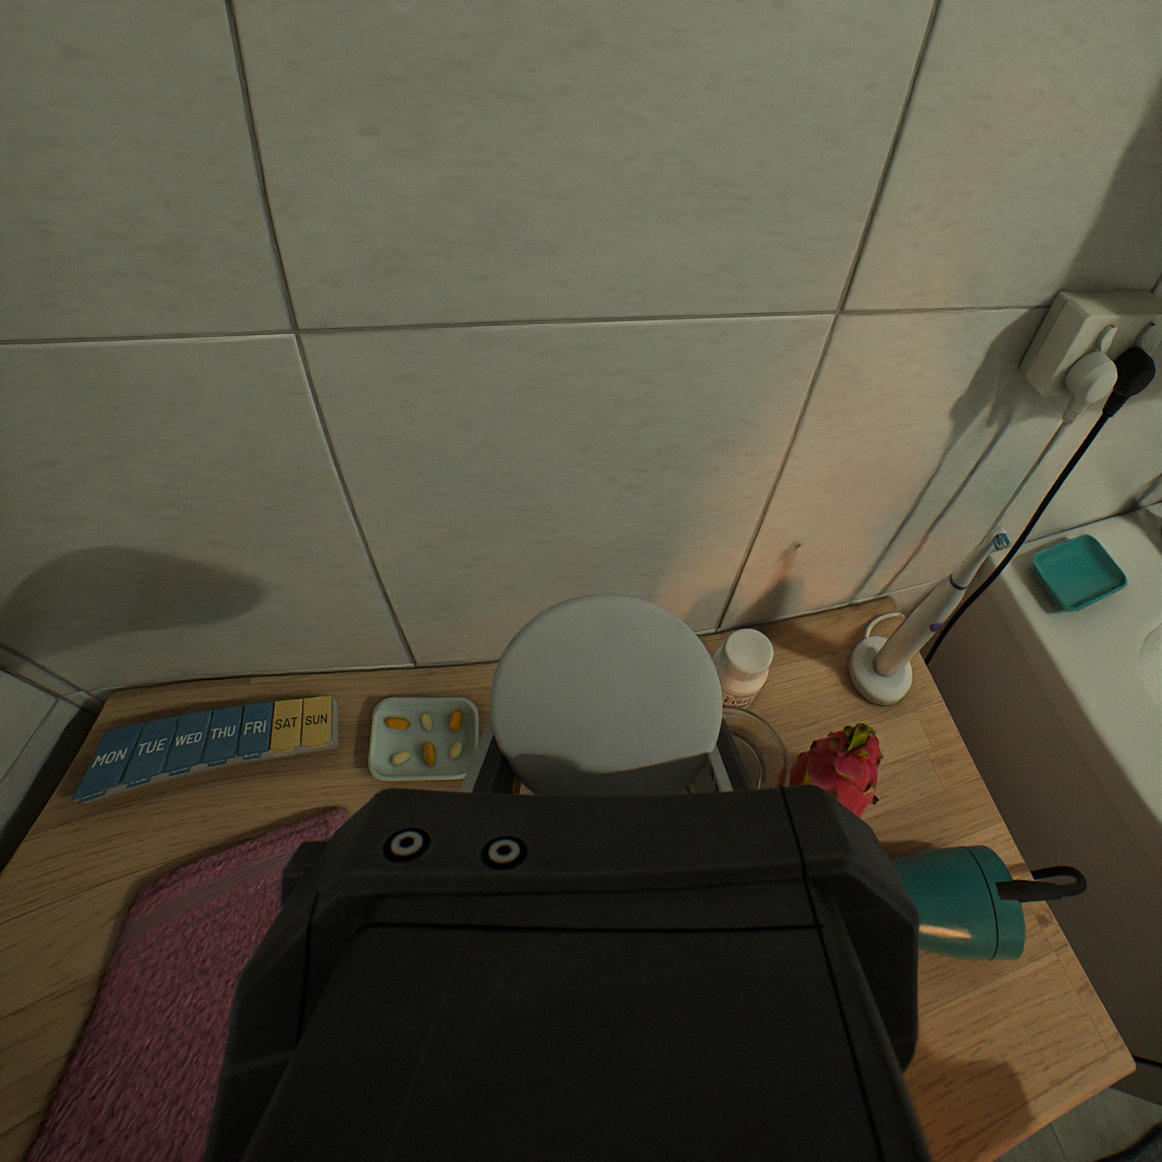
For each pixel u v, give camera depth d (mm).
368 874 87
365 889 86
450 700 504
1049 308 430
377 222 271
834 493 504
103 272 245
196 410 306
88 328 259
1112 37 297
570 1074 65
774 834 102
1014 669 624
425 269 292
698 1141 60
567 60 249
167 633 428
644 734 151
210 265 259
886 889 96
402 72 234
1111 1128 844
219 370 295
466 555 442
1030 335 442
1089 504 693
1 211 219
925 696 579
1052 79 306
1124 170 361
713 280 339
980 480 562
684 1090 64
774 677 584
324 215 262
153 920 357
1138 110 333
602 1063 66
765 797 113
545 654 155
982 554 453
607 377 365
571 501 428
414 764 461
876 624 644
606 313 336
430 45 230
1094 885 511
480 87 246
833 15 262
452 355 328
